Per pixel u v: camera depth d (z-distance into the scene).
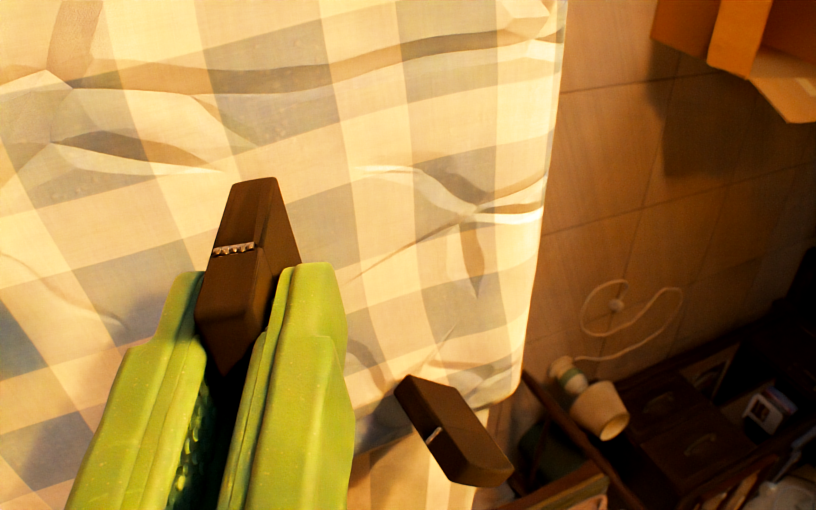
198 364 0.124
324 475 0.107
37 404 0.212
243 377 0.132
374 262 0.248
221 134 0.191
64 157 0.172
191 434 0.124
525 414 2.158
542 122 0.244
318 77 0.195
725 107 1.737
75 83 0.162
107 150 0.177
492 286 0.282
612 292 1.983
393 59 0.203
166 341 0.127
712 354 2.390
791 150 2.035
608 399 1.879
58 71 0.159
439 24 0.203
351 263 0.243
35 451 0.223
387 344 0.278
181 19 0.166
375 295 0.258
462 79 0.219
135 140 0.179
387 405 0.302
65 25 0.153
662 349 2.368
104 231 0.190
